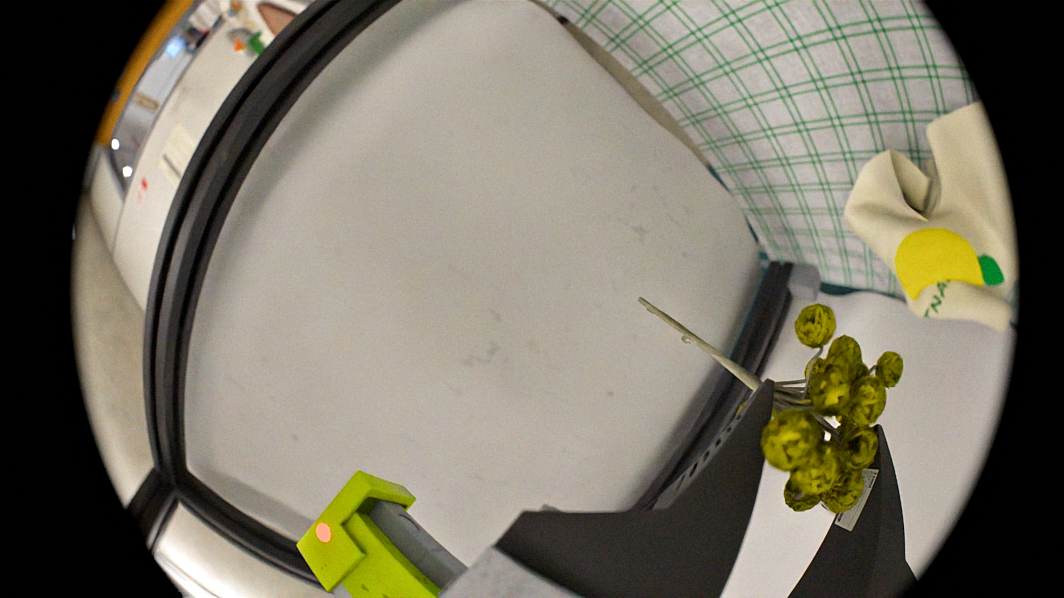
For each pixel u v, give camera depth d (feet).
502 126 0.741
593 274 0.868
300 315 0.599
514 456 0.846
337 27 0.380
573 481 0.950
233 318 0.509
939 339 0.366
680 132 4.122
